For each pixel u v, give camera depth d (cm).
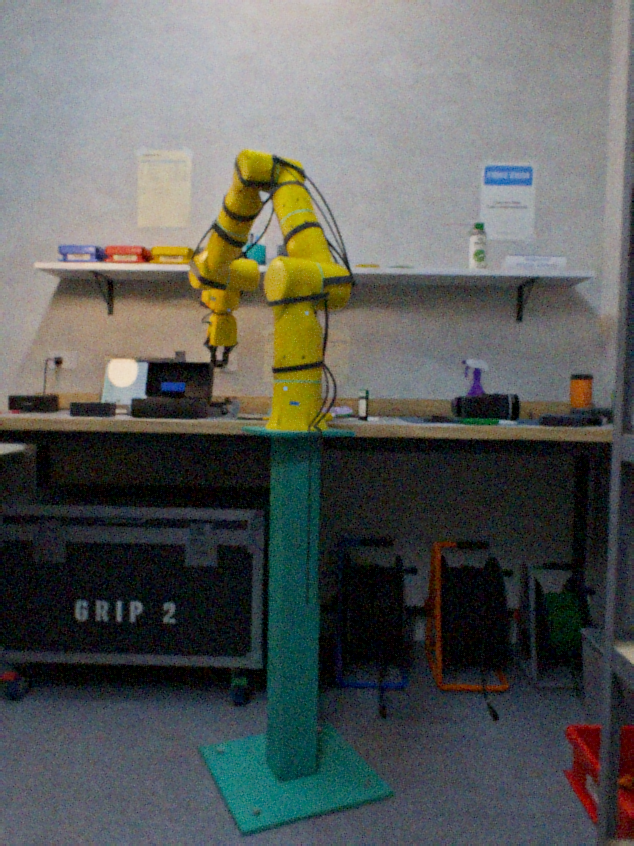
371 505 272.5
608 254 260.9
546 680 236.9
